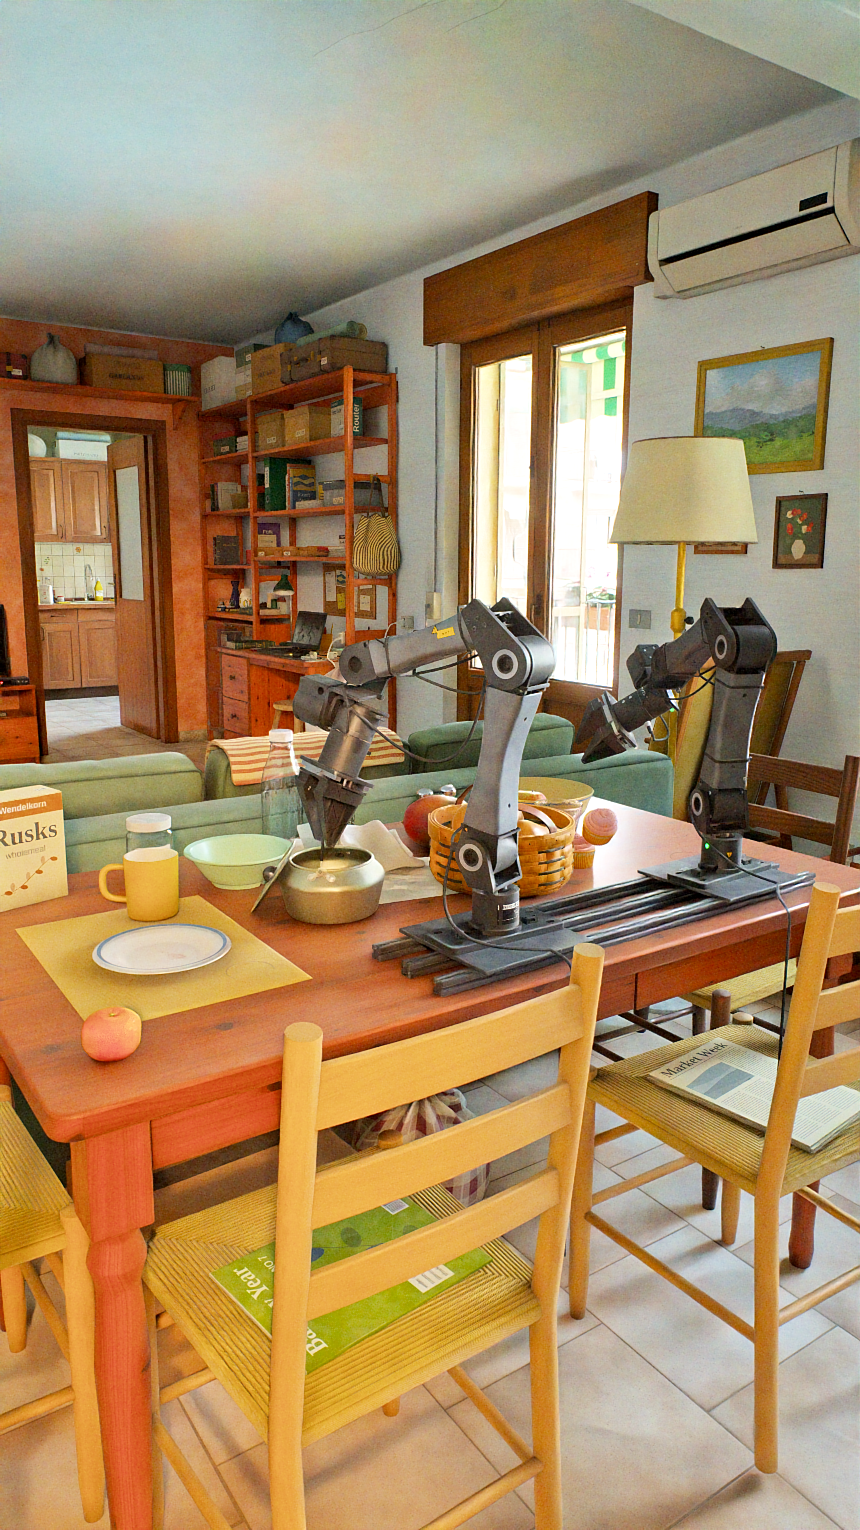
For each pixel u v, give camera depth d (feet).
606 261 13.484
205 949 4.575
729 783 5.411
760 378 11.900
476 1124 3.357
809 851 12.043
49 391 21.143
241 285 18.319
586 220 13.689
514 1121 3.461
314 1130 2.961
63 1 9.030
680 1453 4.944
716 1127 5.020
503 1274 3.977
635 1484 4.776
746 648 5.118
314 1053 2.876
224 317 20.739
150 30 9.516
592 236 13.645
